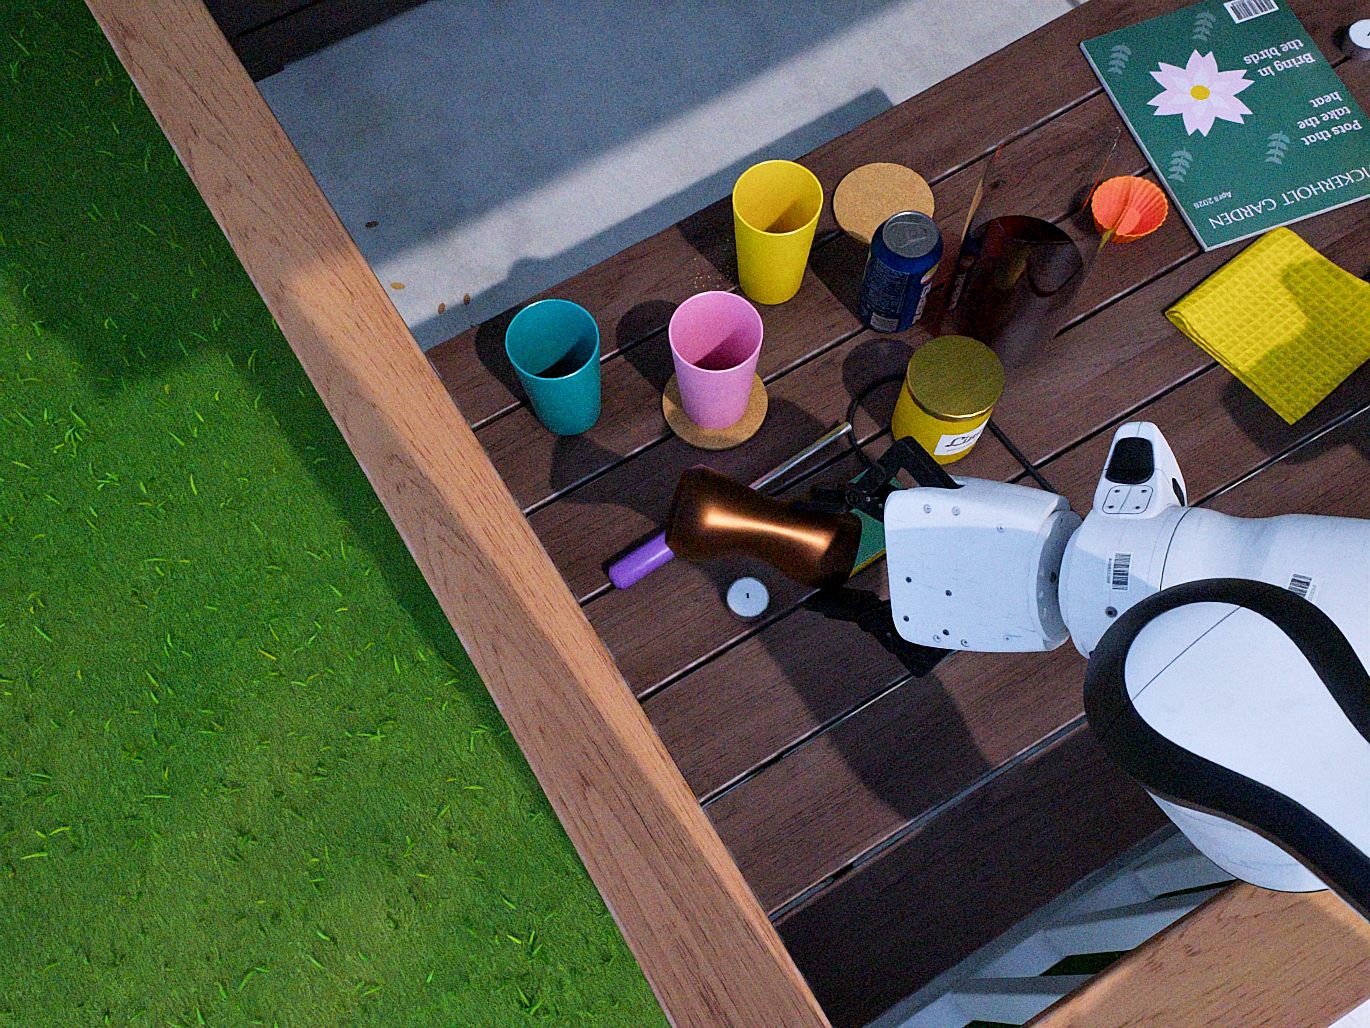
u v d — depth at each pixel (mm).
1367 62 1225
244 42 2089
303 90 2159
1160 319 1124
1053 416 1089
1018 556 649
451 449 889
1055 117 1223
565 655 827
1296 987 742
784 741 981
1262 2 1249
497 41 2195
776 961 751
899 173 1186
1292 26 1236
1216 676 464
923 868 942
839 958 919
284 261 954
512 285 2002
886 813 958
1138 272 1143
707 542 741
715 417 1056
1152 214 1151
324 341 926
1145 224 1157
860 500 716
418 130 2124
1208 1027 735
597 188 2072
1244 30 1237
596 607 1029
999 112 1217
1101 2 1264
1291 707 452
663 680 1003
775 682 1000
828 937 925
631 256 1164
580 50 2184
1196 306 1111
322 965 1604
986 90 1228
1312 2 1255
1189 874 1284
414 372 915
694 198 2061
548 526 1058
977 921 928
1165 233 1159
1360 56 1221
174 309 1988
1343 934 753
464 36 2200
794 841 952
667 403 1096
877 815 958
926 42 2173
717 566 1041
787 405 1099
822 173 1196
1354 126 1188
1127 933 1146
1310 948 750
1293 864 524
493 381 1115
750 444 1085
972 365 998
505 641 832
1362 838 432
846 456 1079
